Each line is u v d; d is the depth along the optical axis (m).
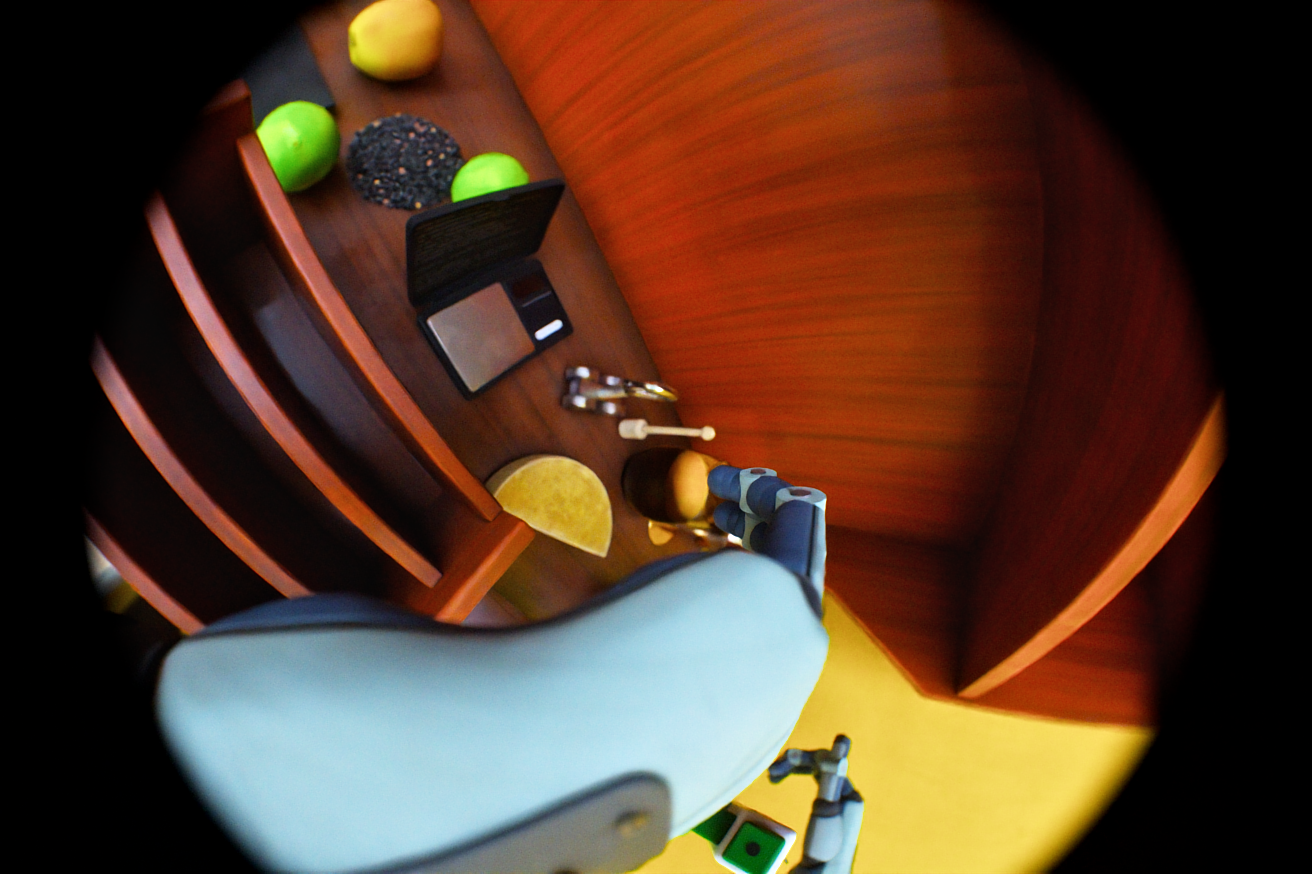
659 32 0.127
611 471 0.355
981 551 0.247
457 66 0.149
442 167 0.173
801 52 0.107
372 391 0.117
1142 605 0.114
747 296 0.267
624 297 0.339
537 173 0.240
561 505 0.275
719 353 0.328
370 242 0.156
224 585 0.073
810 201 0.183
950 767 0.193
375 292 0.168
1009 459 0.201
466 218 0.155
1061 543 0.102
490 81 0.176
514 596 0.276
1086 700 0.111
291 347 0.126
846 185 0.162
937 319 0.186
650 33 0.129
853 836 0.114
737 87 0.144
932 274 0.168
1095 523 0.074
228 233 0.069
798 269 0.226
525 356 0.252
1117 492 0.061
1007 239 0.119
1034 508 0.143
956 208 0.129
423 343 0.201
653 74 0.156
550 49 0.157
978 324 0.168
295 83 0.064
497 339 0.230
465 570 0.130
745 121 0.161
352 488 0.102
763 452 0.391
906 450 0.275
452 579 0.128
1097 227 0.051
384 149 0.138
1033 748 0.150
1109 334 0.062
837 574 0.355
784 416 0.337
